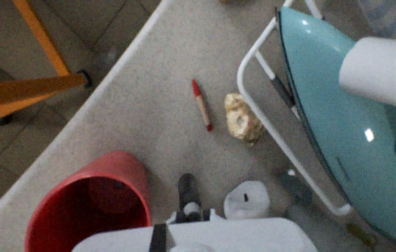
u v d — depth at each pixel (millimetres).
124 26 1076
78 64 1071
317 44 198
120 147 300
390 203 232
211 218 238
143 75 287
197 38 292
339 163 249
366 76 171
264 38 239
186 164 326
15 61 1029
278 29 229
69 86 846
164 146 313
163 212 333
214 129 324
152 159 313
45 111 1086
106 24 1060
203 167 332
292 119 347
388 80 160
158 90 295
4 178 1114
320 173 379
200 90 307
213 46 299
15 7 994
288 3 239
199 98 299
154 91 294
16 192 288
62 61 880
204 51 297
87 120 285
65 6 1020
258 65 318
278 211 378
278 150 354
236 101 292
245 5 297
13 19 1001
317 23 193
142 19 1085
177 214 246
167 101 301
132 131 299
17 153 1101
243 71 239
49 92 738
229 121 295
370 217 272
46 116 1091
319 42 196
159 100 298
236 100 292
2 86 559
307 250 154
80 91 1095
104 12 1050
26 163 1117
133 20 1078
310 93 227
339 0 323
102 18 1053
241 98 288
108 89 283
